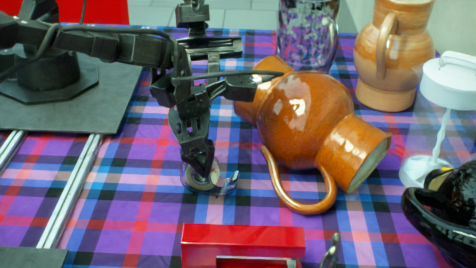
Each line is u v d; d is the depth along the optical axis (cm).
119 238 79.8
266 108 87.2
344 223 83.4
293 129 83.4
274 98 86.3
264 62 90.5
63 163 94.8
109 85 113.5
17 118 102.0
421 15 99.6
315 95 83.6
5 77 57.1
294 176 93.0
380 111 111.1
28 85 109.2
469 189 68.4
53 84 109.0
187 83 74.9
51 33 57.1
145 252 77.5
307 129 83.0
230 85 76.1
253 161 96.4
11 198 86.8
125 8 185.3
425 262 76.9
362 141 82.2
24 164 94.4
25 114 103.3
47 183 90.1
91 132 99.1
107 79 115.7
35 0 102.2
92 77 114.5
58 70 107.9
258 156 97.7
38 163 94.7
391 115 110.5
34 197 87.1
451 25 138.5
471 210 66.3
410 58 101.7
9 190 88.4
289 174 93.4
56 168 93.6
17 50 108.2
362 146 81.8
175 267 75.3
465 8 129.9
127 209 85.1
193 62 129.3
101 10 183.5
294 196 88.5
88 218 83.2
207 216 84.1
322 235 81.1
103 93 110.6
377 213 85.4
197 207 85.8
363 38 106.2
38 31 56.7
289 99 84.3
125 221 82.8
